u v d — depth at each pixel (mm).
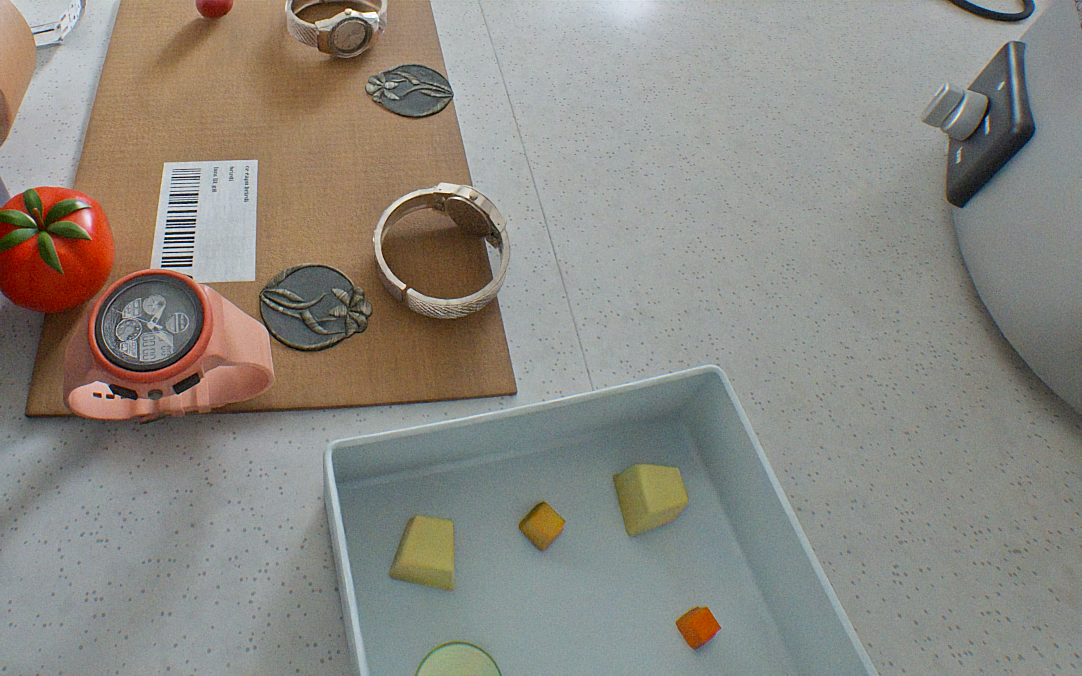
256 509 269
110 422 289
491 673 223
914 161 415
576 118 427
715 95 447
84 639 233
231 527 264
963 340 329
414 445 259
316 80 433
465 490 275
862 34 504
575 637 239
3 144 392
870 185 400
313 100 421
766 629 240
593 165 402
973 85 389
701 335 329
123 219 357
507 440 276
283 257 347
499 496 274
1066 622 248
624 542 262
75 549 254
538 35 479
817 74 468
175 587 247
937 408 304
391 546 259
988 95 363
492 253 358
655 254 361
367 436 248
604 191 389
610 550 260
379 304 332
